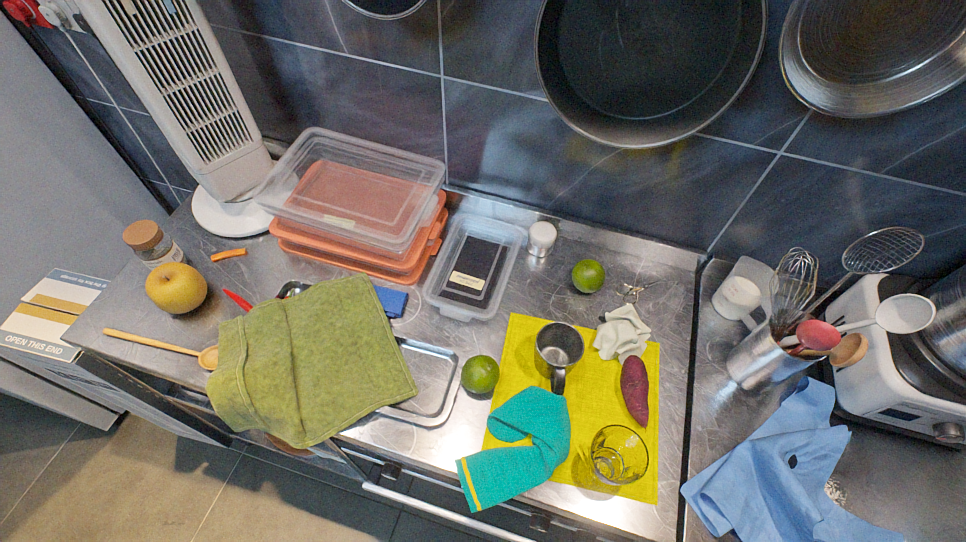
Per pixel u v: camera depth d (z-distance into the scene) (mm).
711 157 825
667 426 857
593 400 876
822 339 673
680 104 672
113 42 691
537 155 940
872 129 704
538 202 1049
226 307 954
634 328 912
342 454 1040
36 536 1462
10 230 1152
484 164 1004
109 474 1567
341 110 1001
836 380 865
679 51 624
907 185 759
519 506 891
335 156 1120
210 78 832
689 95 660
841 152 747
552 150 918
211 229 1039
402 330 941
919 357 746
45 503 1513
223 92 862
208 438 1514
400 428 836
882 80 570
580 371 907
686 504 786
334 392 839
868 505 796
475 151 981
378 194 1051
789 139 756
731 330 972
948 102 645
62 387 1417
